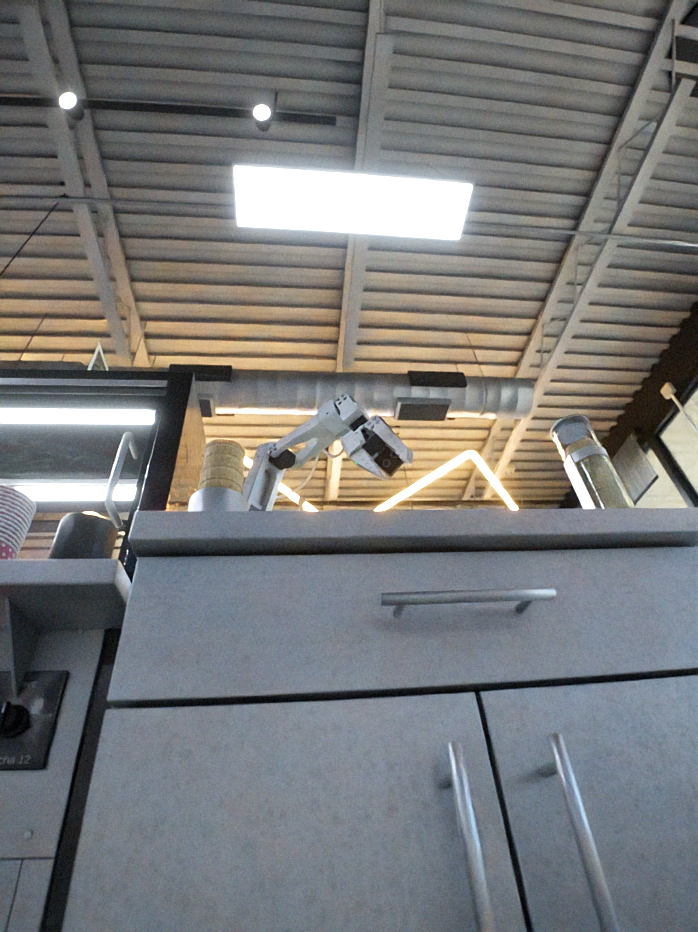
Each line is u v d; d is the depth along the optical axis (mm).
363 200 2412
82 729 526
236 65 2482
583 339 3970
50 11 2188
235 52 2439
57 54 2373
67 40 2279
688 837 376
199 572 489
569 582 522
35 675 550
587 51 2499
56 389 896
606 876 355
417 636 467
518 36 2437
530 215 3186
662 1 2369
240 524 504
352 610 478
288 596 481
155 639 441
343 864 348
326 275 3392
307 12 2311
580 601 508
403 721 416
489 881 348
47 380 878
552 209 3182
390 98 2619
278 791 374
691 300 3746
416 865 351
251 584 486
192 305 3485
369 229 2526
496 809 379
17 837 457
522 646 470
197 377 3142
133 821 352
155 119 2636
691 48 2506
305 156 2844
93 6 2245
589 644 477
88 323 3522
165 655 433
